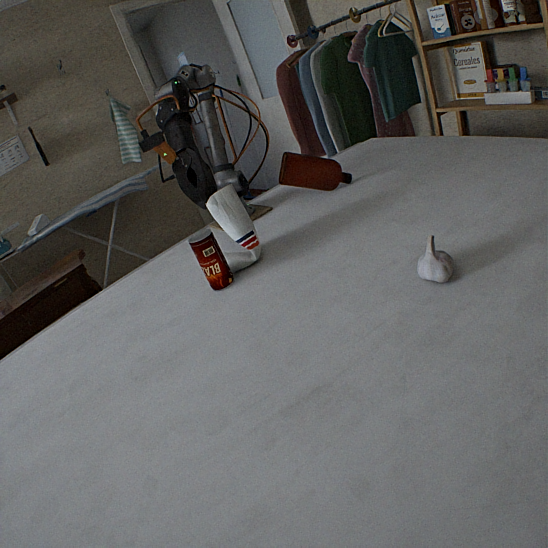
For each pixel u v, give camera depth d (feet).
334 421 1.216
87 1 5.837
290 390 1.417
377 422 1.149
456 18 3.676
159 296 2.600
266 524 0.955
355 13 4.617
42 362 2.363
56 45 5.822
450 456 0.941
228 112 11.253
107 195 6.335
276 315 1.897
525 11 3.148
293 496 1.015
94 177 7.210
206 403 1.505
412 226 2.202
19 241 6.551
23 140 6.061
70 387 1.953
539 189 2.037
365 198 2.848
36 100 5.971
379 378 1.310
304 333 1.694
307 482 1.043
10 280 6.604
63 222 5.917
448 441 0.986
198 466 1.224
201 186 2.328
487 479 0.831
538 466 0.788
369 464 1.025
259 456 1.189
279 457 1.160
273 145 9.494
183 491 1.142
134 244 8.185
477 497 0.801
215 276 2.277
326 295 1.896
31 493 1.283
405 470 0.962
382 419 1.152
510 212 1.935
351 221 2.564
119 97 7.009
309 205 3.129
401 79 4.889
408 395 1.195
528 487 0.754
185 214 8.771
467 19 3.641
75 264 4.580
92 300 3.047
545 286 1.345
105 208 7.548
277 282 2.185
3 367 2.541
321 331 1.664
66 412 1.749
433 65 5.173
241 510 1.021
